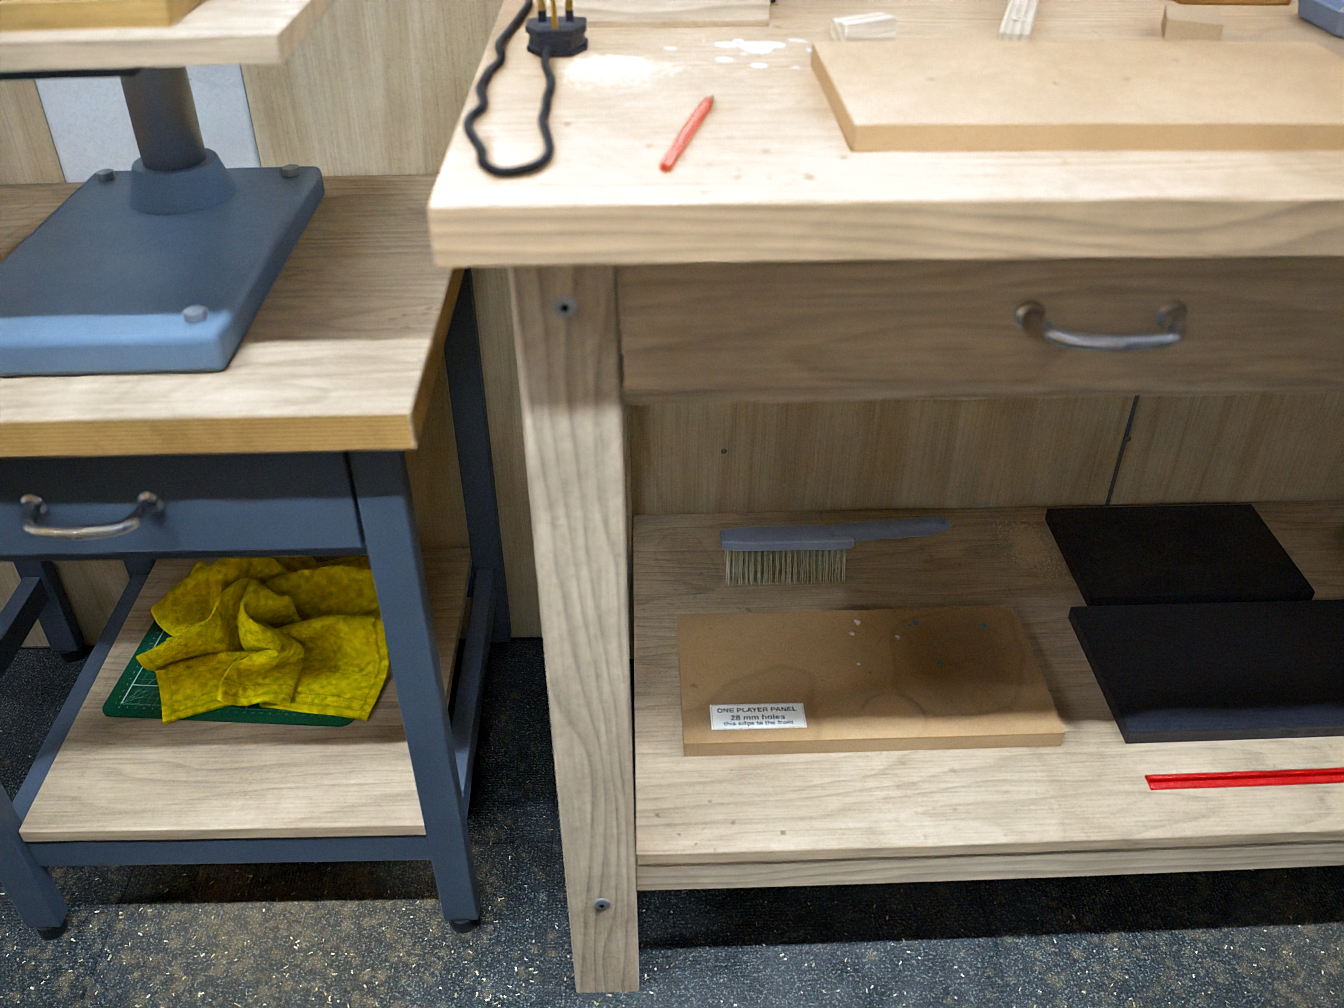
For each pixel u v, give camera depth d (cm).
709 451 148.8
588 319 74.8
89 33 71.2
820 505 154.5
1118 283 74.4
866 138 72.3
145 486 91.2
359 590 142.7
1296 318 76.3
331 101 120.8
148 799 121.2
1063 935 127.6
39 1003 121.0
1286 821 112.2
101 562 156.6
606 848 107.5
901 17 101.2
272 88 119.8
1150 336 72.1
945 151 72.9
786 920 129.5
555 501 83.5
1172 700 123.2
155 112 104.2
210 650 133.0
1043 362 77.8
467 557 154.3
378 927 128.8
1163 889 132.3
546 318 74.7
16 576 157.6
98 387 88.6
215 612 131.3
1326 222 67.9
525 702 157.0
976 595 140.1
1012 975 123.7
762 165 70.9
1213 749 119.9
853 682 125.3
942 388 81.1
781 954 125.8
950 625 132.6
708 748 118.9
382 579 97.7
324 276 104.6
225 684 129.8
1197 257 69.2
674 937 127.8
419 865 135.6
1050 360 77.7
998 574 143.3
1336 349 77.8
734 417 145.8
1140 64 83.0
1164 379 78.8
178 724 129.9
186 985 122.9
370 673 135.6
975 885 133.1
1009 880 133.5
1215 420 148.2
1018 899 131.5
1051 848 111.4
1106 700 125.5
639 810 114.0
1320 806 113.7
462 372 137.4
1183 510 151.0
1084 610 135.1
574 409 78.9
